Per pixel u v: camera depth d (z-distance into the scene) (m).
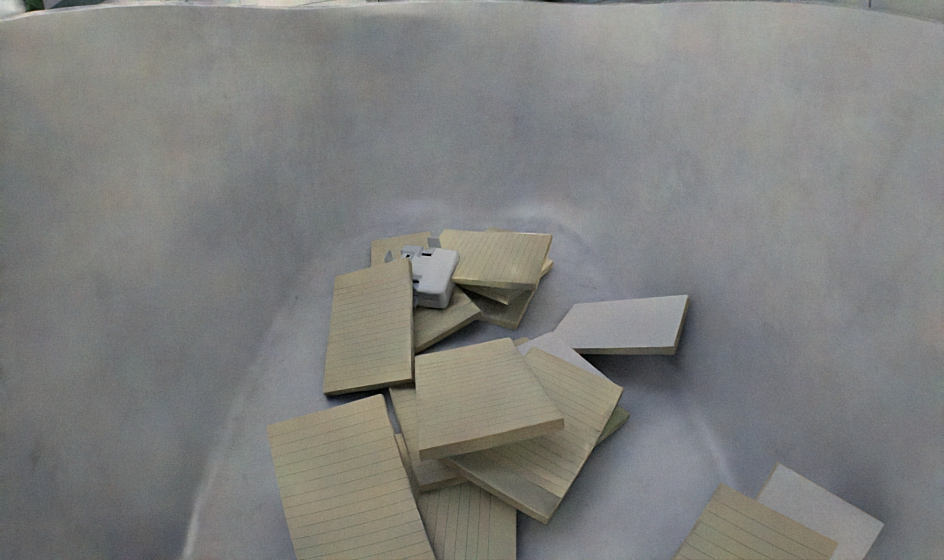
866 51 0.146
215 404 0.332
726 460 0.294
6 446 0.103
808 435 0.216
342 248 0.632
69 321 0.174
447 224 0.703
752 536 0.161
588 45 0.587
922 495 0.102
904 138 0.133
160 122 0.271
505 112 0.704
